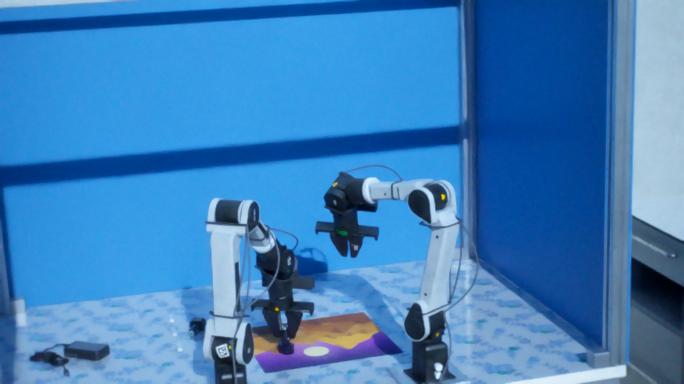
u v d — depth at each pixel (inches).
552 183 113.98
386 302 121.65
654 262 129.31
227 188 127.37
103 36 120.18
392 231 133.83
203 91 124.28
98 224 124.37
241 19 123.68
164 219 126.21
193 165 125.76
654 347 131.16
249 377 103.37
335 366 105.12
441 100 131.91
